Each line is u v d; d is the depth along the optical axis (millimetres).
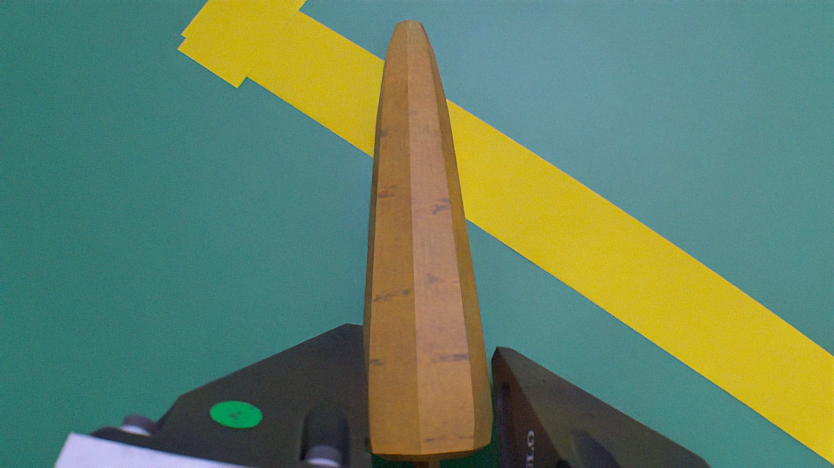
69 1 195
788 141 172
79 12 194
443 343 139
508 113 178
